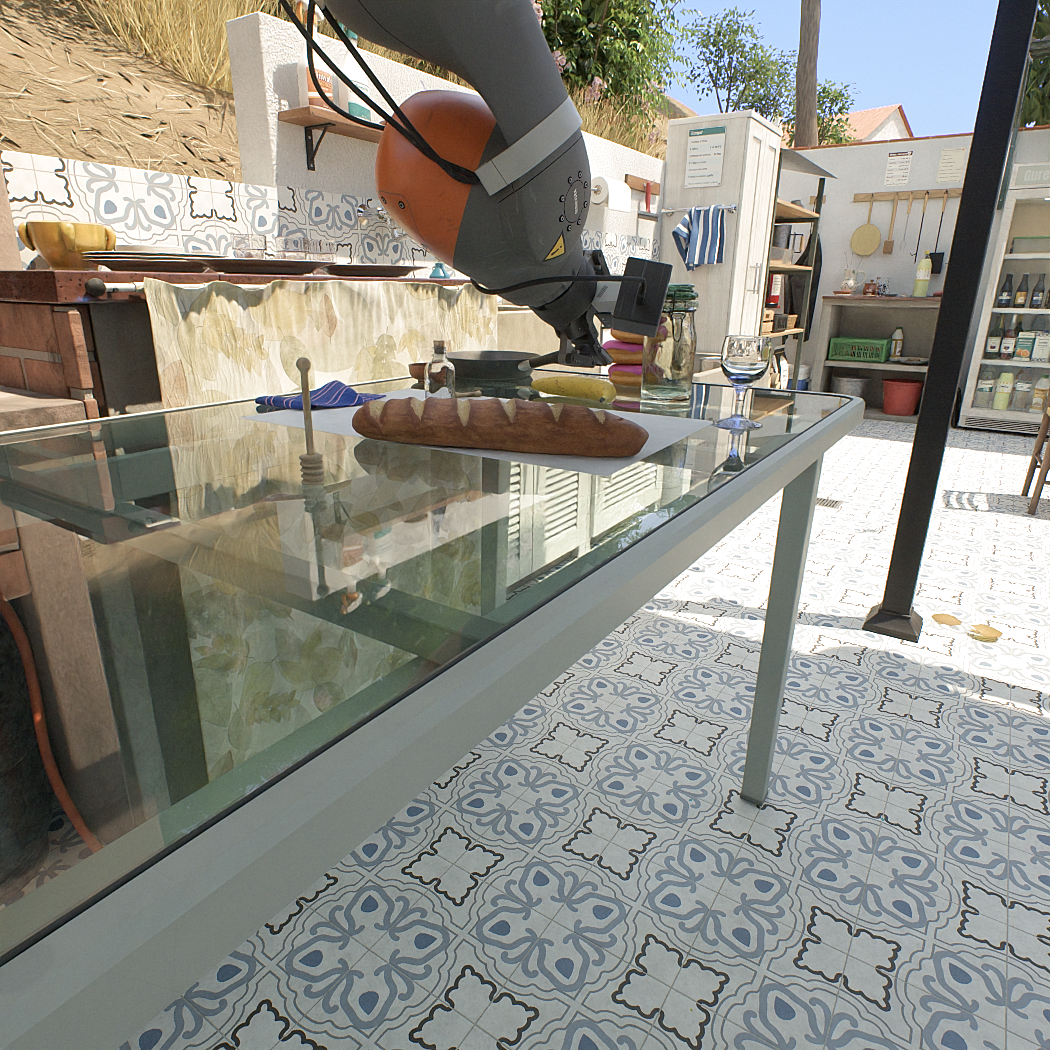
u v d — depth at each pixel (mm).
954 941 1080
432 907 1128
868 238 5487
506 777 1428
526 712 1645
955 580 2426
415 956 1045
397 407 771
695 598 2260
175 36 2747
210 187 1745
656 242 3921
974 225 1700
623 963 1038
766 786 1359
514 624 370
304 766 259
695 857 1233
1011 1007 982
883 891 1168
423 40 462
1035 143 4835
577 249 657
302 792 246
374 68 2105
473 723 319
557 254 574
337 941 1067
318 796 247
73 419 909
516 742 1537
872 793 1395
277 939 1069
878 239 5452
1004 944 1076
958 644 1987
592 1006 976
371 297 1250
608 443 721
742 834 1287
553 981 1010
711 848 1254
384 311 1295
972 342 5329
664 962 1041
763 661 1284
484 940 1072
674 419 953
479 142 530
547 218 539
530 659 352
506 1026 948
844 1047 927
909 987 1008
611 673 1816
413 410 765
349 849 262
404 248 2340
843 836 1285
